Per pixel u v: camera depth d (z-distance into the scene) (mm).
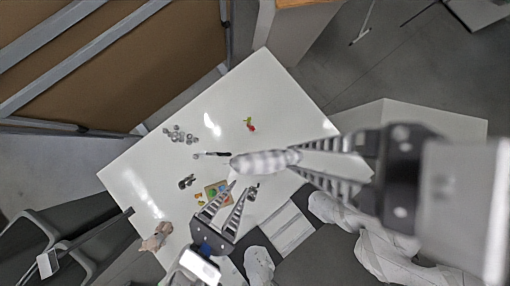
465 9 1546
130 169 787
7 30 363
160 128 806
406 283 344
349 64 1584
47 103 568
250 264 648
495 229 65
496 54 1607
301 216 755
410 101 1556
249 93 826
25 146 1486
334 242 1436
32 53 426
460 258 73
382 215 135
